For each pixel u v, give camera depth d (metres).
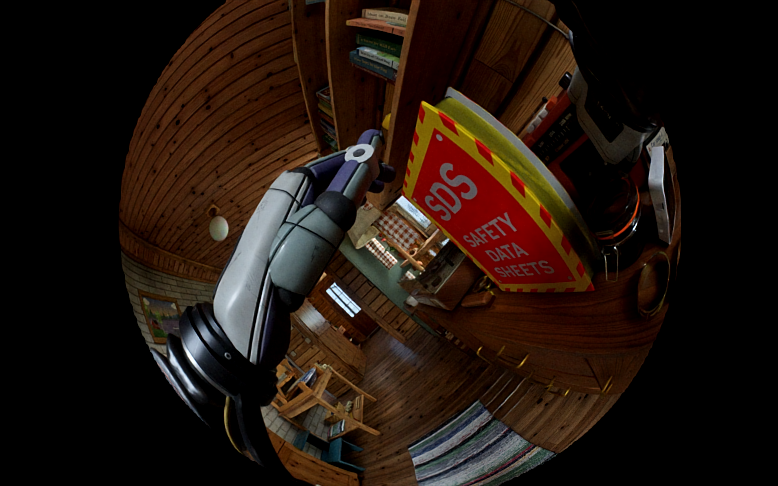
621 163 0.075
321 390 1.041
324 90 0.694
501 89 0.364
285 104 0.764
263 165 1.034
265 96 0.632
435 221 0.391
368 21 0.256
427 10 0.168
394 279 2.062
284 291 0.069
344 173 0.096
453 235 0.375
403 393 1.331
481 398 0.703
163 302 0.394
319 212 0.082
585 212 0.228
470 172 0.208
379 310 2.747
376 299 2.796
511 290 0.343
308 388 0.938
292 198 0.082
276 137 0.923
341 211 0.087
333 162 0.110
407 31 0.215
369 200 1.027
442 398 0.945
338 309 5.339
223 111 0.505
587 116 0.075
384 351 2.926
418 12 0.167
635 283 0.065
